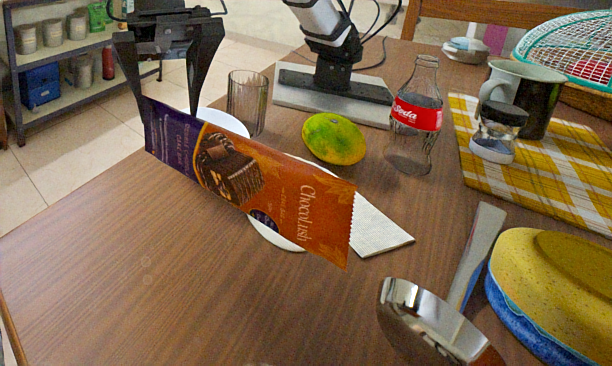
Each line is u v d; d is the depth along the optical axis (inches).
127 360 9.60
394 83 26.65
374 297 11.10
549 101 18.13
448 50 30.78
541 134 18.73
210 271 12.08
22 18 76.30
